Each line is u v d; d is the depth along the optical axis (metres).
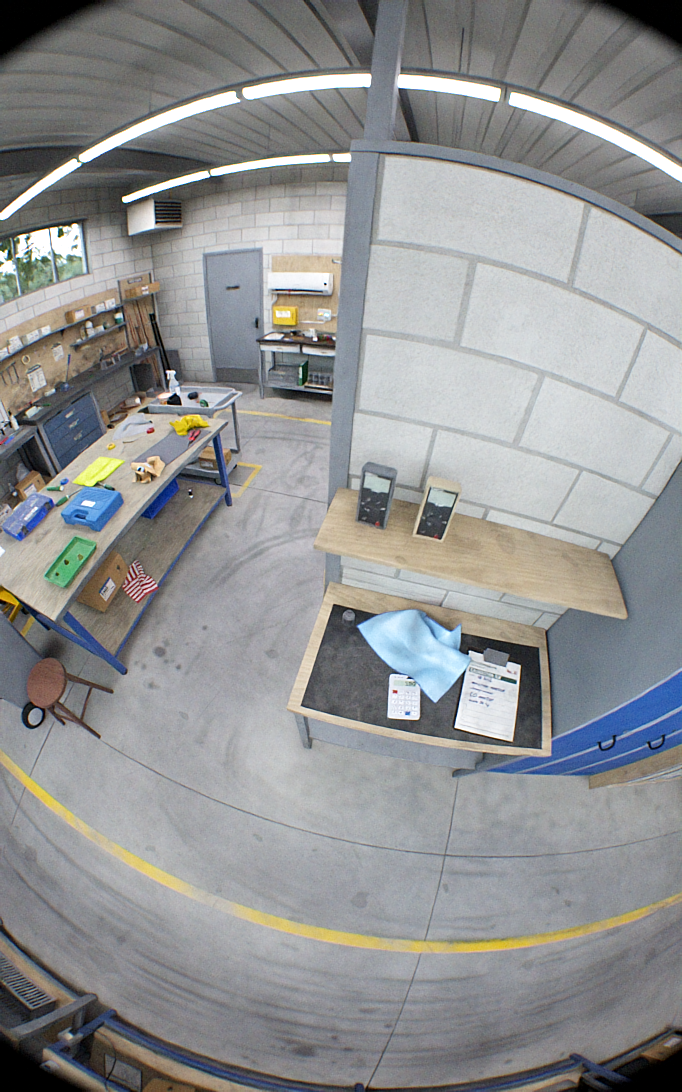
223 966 0.722
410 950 0.872
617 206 0.277
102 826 1.128
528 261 0.441
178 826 1.246
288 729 1.705
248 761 1.556
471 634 1.187
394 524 0.878
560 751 1.054
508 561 0.821
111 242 2.518
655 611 0.635
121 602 1.894
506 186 0.340
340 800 1.461
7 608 1.805
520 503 0.857
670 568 0.607
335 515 0.884
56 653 1.762
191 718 1.672
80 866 0.915
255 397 4.434
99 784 1.289
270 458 3.395
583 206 0.313
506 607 1.183
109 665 1.794
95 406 3.004
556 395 0.623
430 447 0.814
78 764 1.329
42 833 0.958
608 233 0.331
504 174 0.322
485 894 1.077
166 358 4.434
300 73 0.459
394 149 0.329
